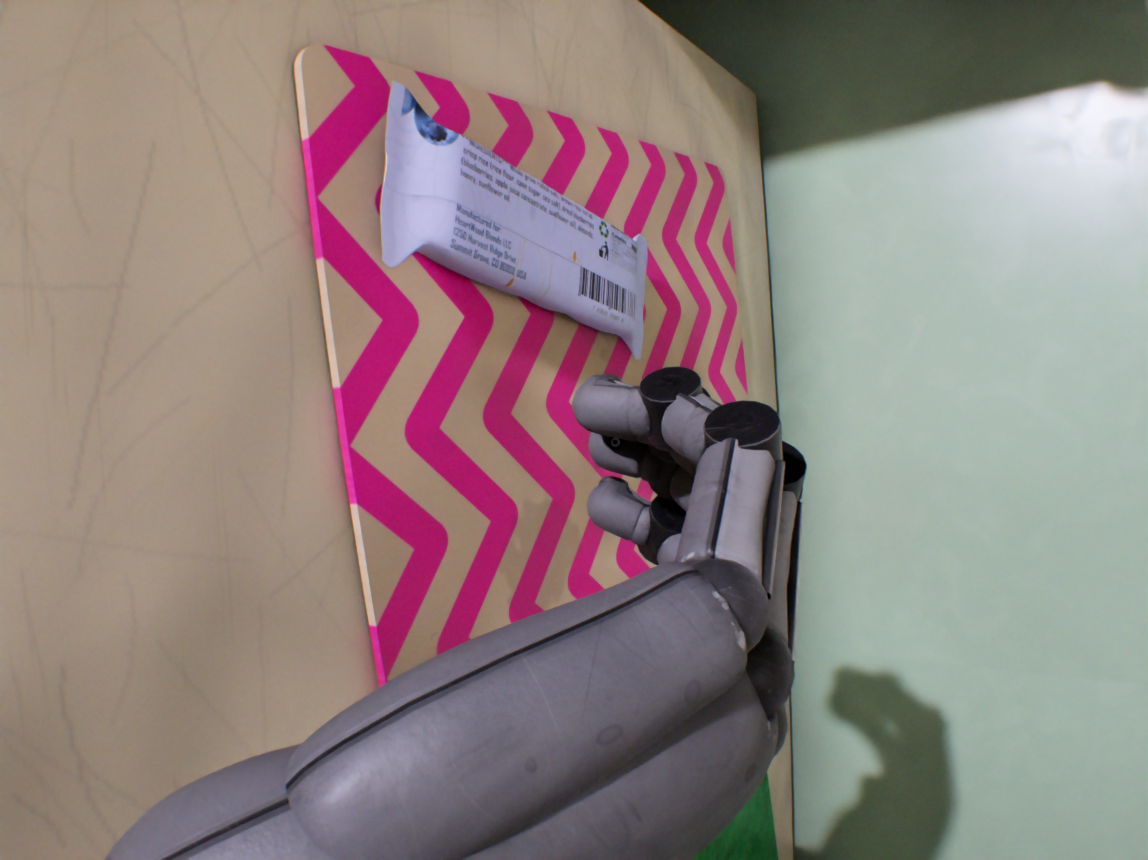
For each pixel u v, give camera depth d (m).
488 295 0.276
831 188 0.493
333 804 0.081
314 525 0.217
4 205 0.152
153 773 0.174
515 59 0.300
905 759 0.479
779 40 0.508
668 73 0.409
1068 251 0.411
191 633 0.185
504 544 0.278
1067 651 0.420
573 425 0.316
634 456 0.185
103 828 0.163
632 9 0.379
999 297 0.435
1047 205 0.416
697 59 0.440
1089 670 0.413
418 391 0.246
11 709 0.149
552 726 0.088
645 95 0.386
